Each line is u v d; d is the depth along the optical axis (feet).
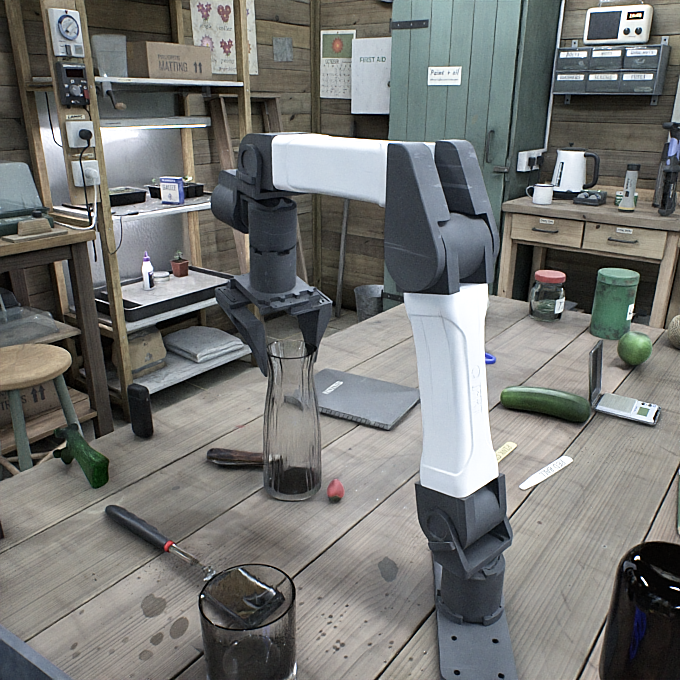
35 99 8.230
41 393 7.844
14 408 5.917
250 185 2.282
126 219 8.033
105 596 2.219
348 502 2.752
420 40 9.542
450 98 9.527
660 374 4.089
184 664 1.957
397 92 10.020
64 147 7.172
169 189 8.869
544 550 2.474
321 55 12.178
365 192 1.938
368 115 11.970
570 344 4.575
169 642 2.035
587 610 2.185
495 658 1.951
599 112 9.560
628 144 9.451
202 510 2.689
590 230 8.531
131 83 8.260
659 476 2.974
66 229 7.269
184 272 10.220
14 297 7.819
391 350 4.426
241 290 2.588
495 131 9.263
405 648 2.025
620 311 4.590
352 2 11.476
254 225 2.393
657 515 2.698
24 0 7.898
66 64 6.867
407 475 2.955
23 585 2.266
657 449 3.205
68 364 6.225
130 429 3.331
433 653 2.008
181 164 10.303
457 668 1.915
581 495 2.823
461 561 1.956
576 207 8.799
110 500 2.748
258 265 2.471
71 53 6.856
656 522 2.650
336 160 2.004
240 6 8.698
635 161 9.461
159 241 10.302
